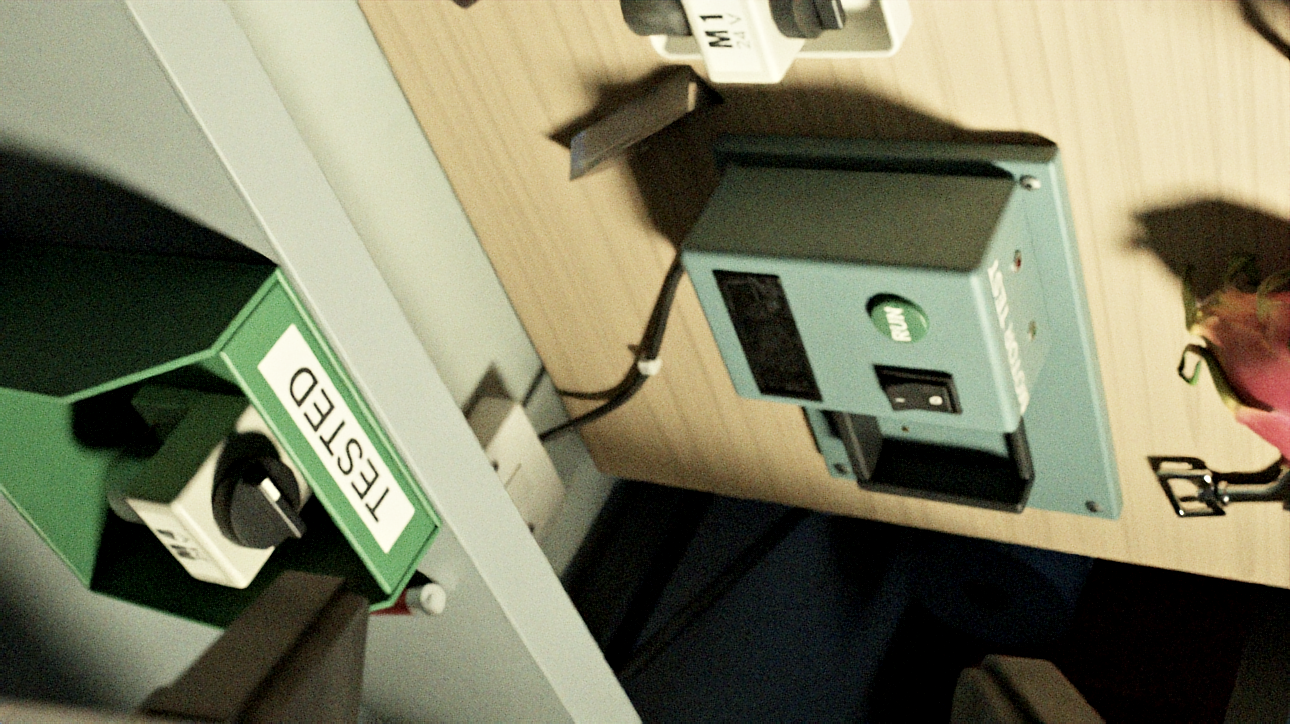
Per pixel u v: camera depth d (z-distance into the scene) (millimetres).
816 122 721
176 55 489
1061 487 812
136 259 586
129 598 668
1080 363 738
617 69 755
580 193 837
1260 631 853
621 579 1038
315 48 806
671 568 1077
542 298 925
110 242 598
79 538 675
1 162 591
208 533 606
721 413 929
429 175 894
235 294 545
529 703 747
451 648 740
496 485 656
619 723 760
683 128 765
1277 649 841
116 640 711
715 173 778
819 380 730
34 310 584
